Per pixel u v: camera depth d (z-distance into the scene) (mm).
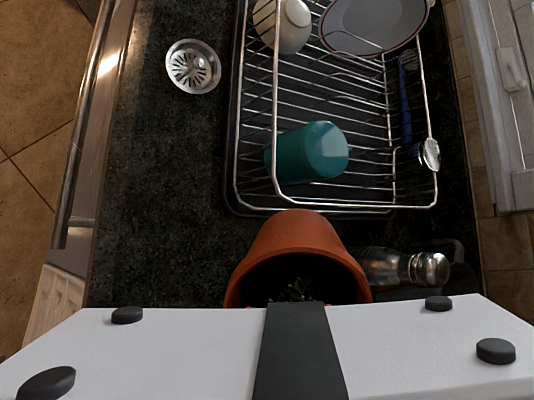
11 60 1100
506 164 720
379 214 709
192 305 443
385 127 767
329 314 78
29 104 1100
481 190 760
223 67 591
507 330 65
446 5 946
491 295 683
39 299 857
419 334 66
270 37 617
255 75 623
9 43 1109
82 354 57
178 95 526
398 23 722
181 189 486
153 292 419
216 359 56
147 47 515
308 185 624
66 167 545
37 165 1066
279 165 529
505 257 686
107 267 399
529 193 679
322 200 604
